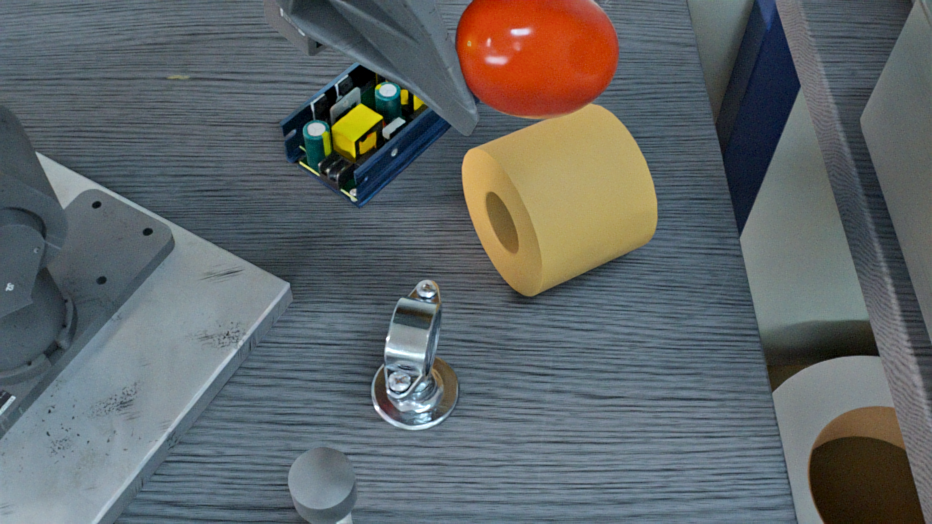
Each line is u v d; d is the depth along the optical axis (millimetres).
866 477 1165
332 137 649
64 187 607
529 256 542
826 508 1142
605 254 553
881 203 505
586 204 530
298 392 547
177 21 725
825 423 1124
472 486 517
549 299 587
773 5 733
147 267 564
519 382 554
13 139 452
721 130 873
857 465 1174
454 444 531
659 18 737
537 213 521
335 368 556
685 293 591
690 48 718
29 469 498
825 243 1113
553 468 524
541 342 569
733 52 880
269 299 562
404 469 522
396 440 531
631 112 678
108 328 548
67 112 669
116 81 687
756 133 842
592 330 575
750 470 525
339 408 542
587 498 514
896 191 473
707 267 603
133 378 530
